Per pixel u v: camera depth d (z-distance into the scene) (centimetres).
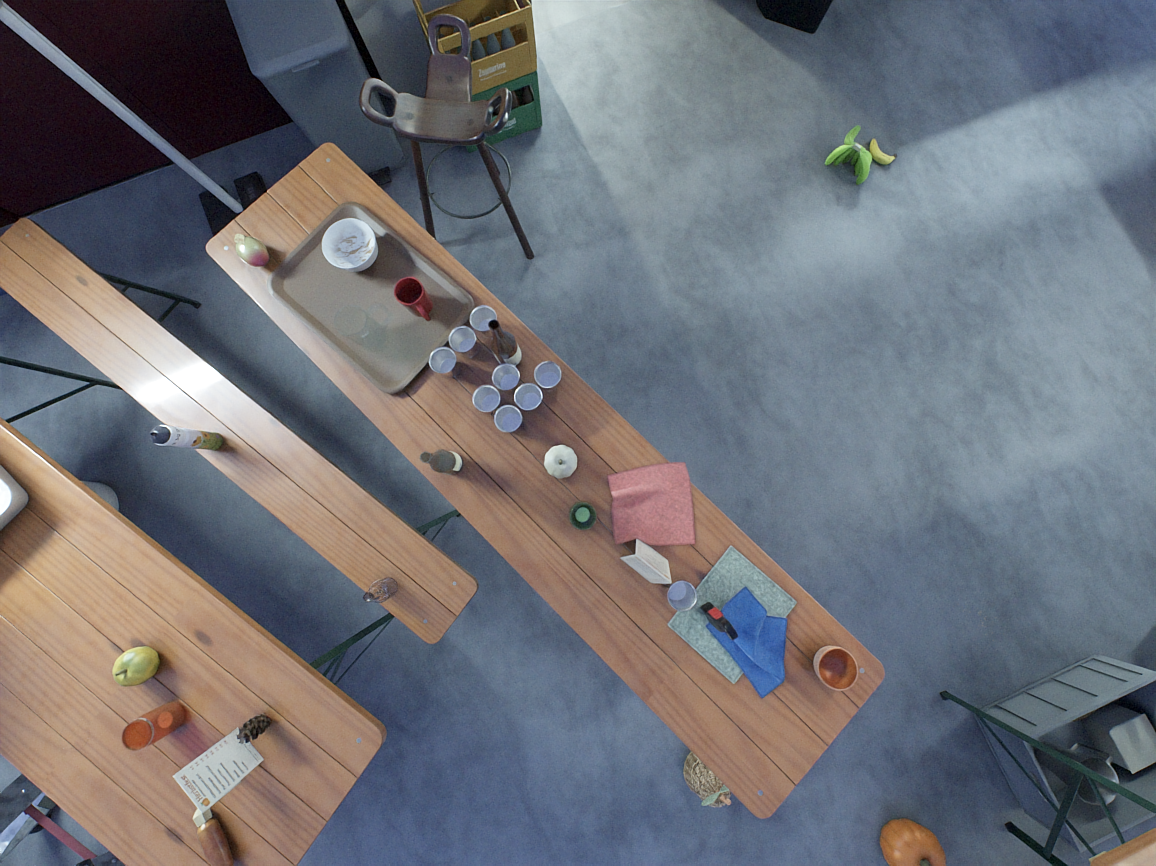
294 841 108.4
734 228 213.9
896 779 180.2
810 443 199.4
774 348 205.5
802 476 197.3
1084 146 219.9
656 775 180.5
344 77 168.3
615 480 120.3
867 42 228.3
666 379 203.5
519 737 182.5
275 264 129.3
